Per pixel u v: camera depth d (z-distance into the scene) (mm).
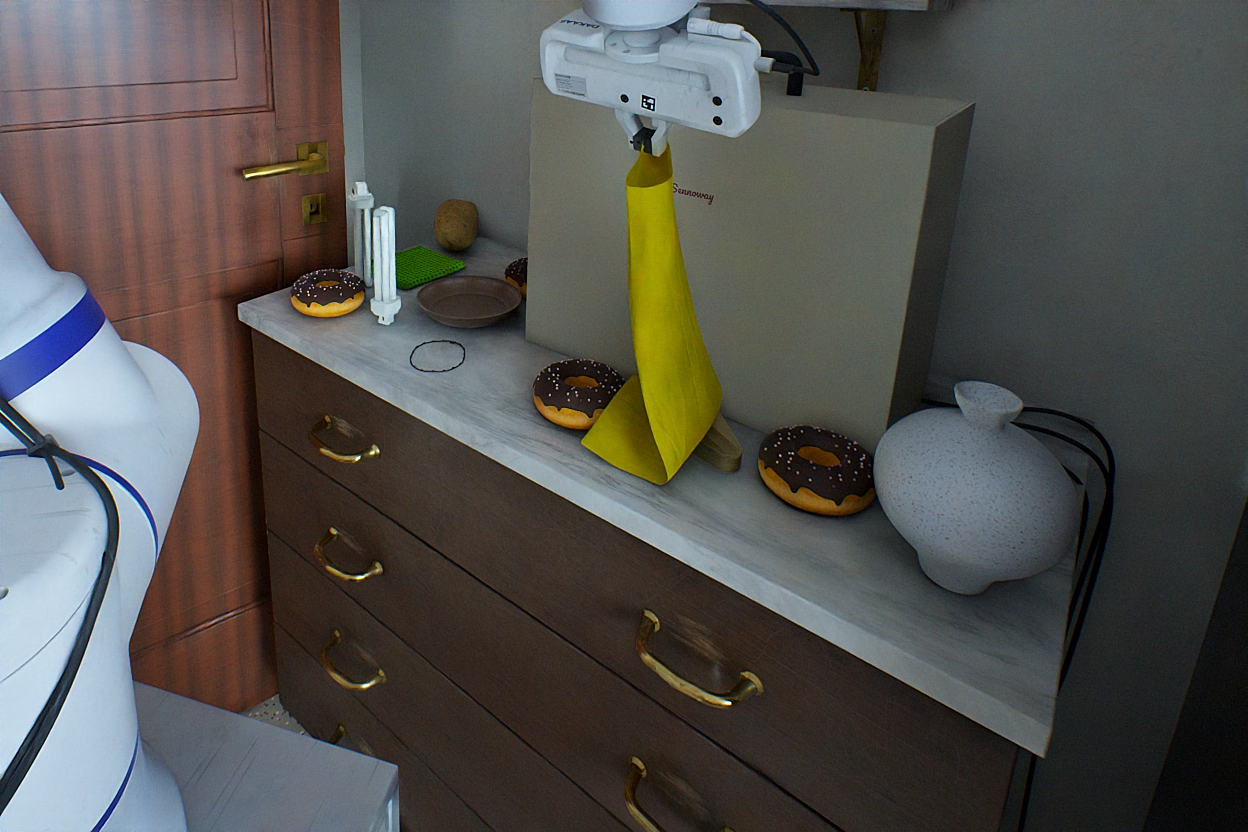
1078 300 810
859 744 565
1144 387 786
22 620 360
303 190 1194
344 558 1014
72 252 1021
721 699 597
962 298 884
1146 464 797
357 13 1502
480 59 1317
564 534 731
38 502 423
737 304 768
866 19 895
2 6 922
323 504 1025
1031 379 852
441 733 935
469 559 836
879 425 696
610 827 762
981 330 877
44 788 382
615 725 732
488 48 1301
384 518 933
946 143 675
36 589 368
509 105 1292
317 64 1163
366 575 945
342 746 1116
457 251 1289
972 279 874
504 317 1005
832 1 799
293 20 1127
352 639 1040
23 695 365
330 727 1131
